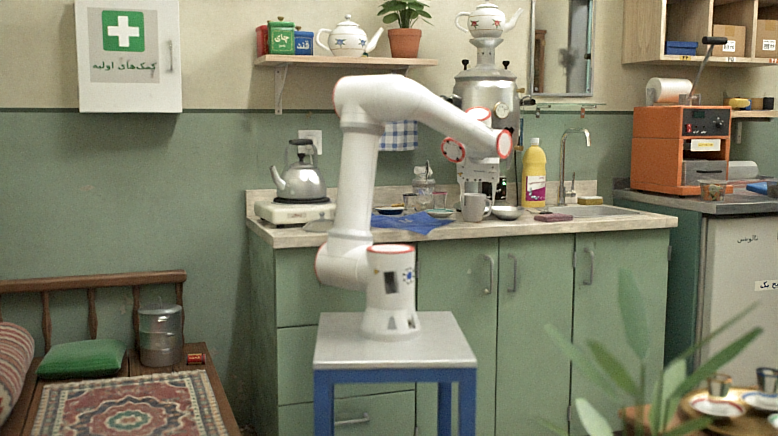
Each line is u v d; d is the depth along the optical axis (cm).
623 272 139.8
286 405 228.0
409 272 181.8
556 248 251.1
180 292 256.3
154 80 236.3
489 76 256.2
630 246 260.4
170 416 196.3
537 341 253.0
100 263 250.9
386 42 273.1
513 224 243.4
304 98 266.0
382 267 179.9
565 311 255.1
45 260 245.4
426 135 282.2
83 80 229.8
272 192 264.3
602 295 259.1
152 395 211.2
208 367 236.9
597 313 259.3
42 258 245.0
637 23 294.4
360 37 248.7
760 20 299.4
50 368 223.0
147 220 254.0
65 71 240.6
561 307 254.4
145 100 236.2
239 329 268.4
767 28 300.8
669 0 299.1
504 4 286.0
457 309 242.1
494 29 259.6
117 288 253.5
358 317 202.8
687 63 302.7
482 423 250.0
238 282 266.3
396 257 179.4
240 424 272.7
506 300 247.4
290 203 240.8
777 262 271.7
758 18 319.0
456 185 286.4
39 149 240.9
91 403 205.2
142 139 250.4
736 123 326.6
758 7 317.5
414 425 242.2
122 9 230.9
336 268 189.0
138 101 235.5
